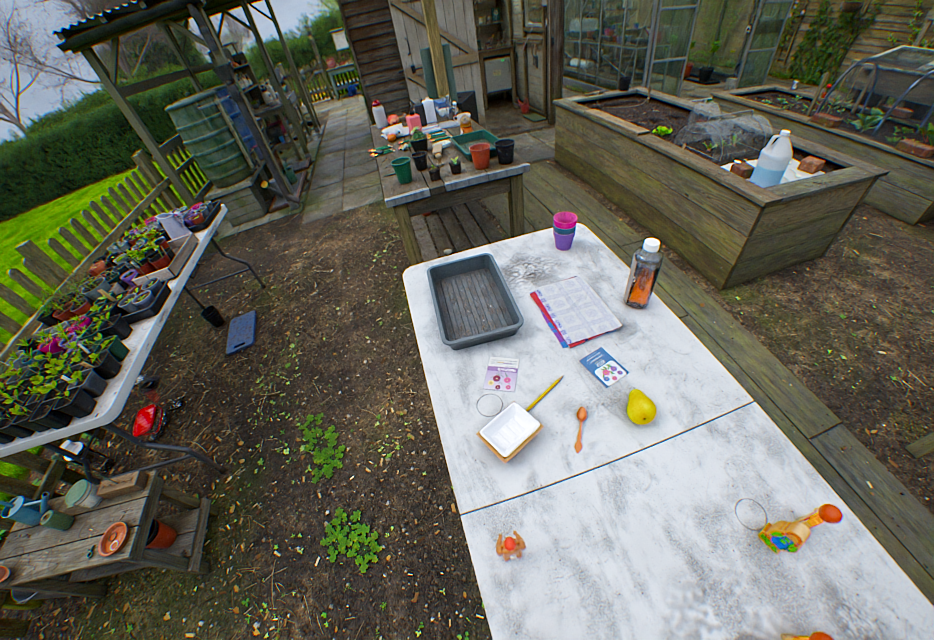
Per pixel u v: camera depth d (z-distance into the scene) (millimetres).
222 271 3064
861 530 519
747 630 468
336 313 2335
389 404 1772
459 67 3591
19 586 978
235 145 3279
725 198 1702
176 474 1644
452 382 910
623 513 631
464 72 3649
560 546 611
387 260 2678
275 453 1661
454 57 3480
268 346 2217
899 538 984
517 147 3961
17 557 981
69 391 1012
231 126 3169
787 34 4887
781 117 2766
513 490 699
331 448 1635
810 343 1592
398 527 1346
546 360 911
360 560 1270
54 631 1165
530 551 614
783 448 648
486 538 642
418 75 3482
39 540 1018
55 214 6621
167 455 1733
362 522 1381
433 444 1582
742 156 1971
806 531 469
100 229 2240
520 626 533
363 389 1862
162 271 1542
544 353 928
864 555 494
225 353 2245
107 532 999
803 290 1837
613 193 2729
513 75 5079
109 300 1390
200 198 3511
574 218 1162
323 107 8360
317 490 1498
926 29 2971
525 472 721
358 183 3926
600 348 907
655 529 600
